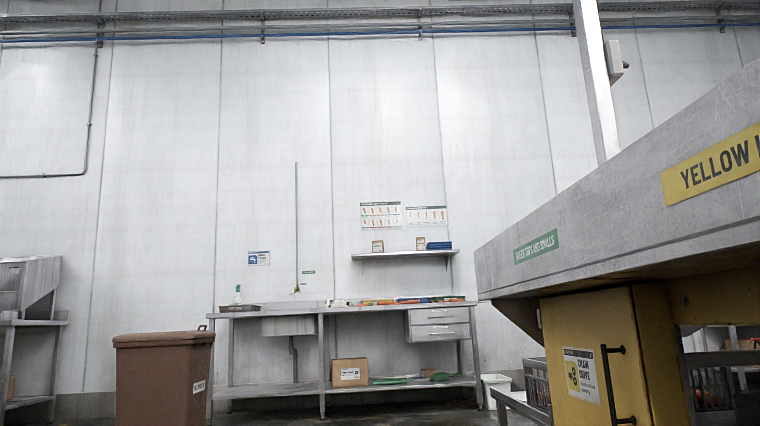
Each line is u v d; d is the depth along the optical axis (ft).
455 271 15.831
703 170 1.579
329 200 16.229
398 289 15.633
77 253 15.536
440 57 17.599
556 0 18.321
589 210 2.389
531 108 17.261
